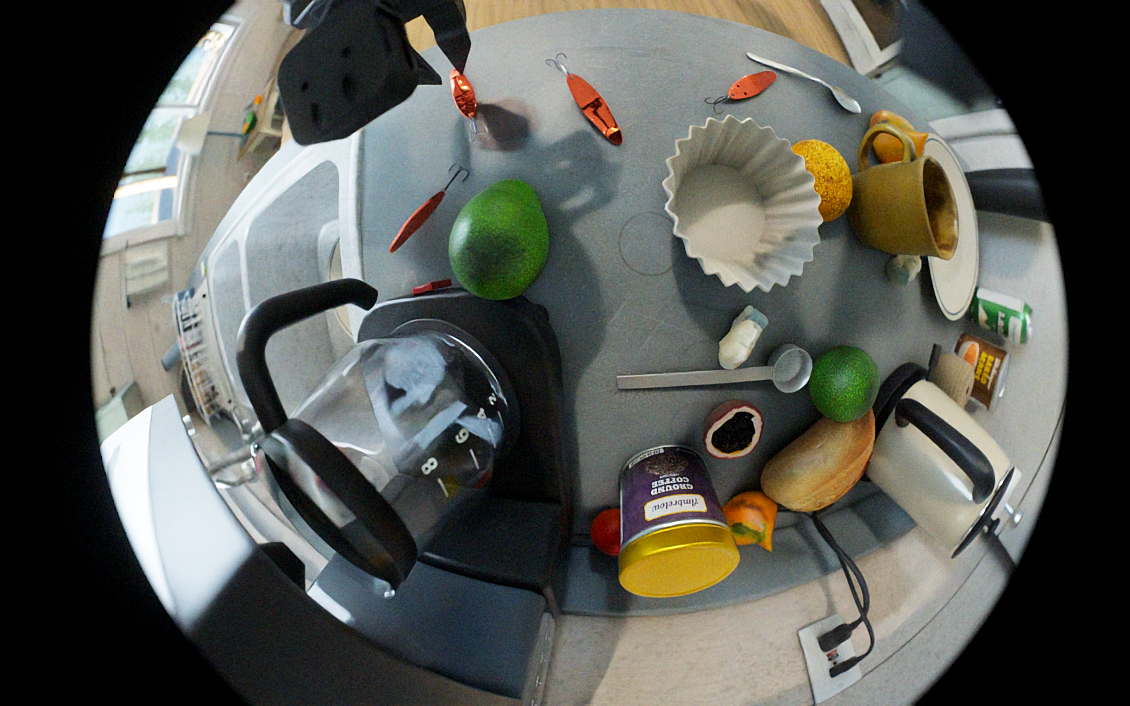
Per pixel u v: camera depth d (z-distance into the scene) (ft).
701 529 0.503
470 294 0.607
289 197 0.758
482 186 0.648
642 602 0.745
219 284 1.024
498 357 0.644
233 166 1.596
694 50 0.446
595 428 0.835
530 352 0.631
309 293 0.334
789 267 0.493
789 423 0.766
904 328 0.594
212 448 1.023
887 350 0.634
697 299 0.686
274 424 0.235
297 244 1.206
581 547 1.030
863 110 0.373
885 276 0.561
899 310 0.581
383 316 0.646
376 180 0.655
